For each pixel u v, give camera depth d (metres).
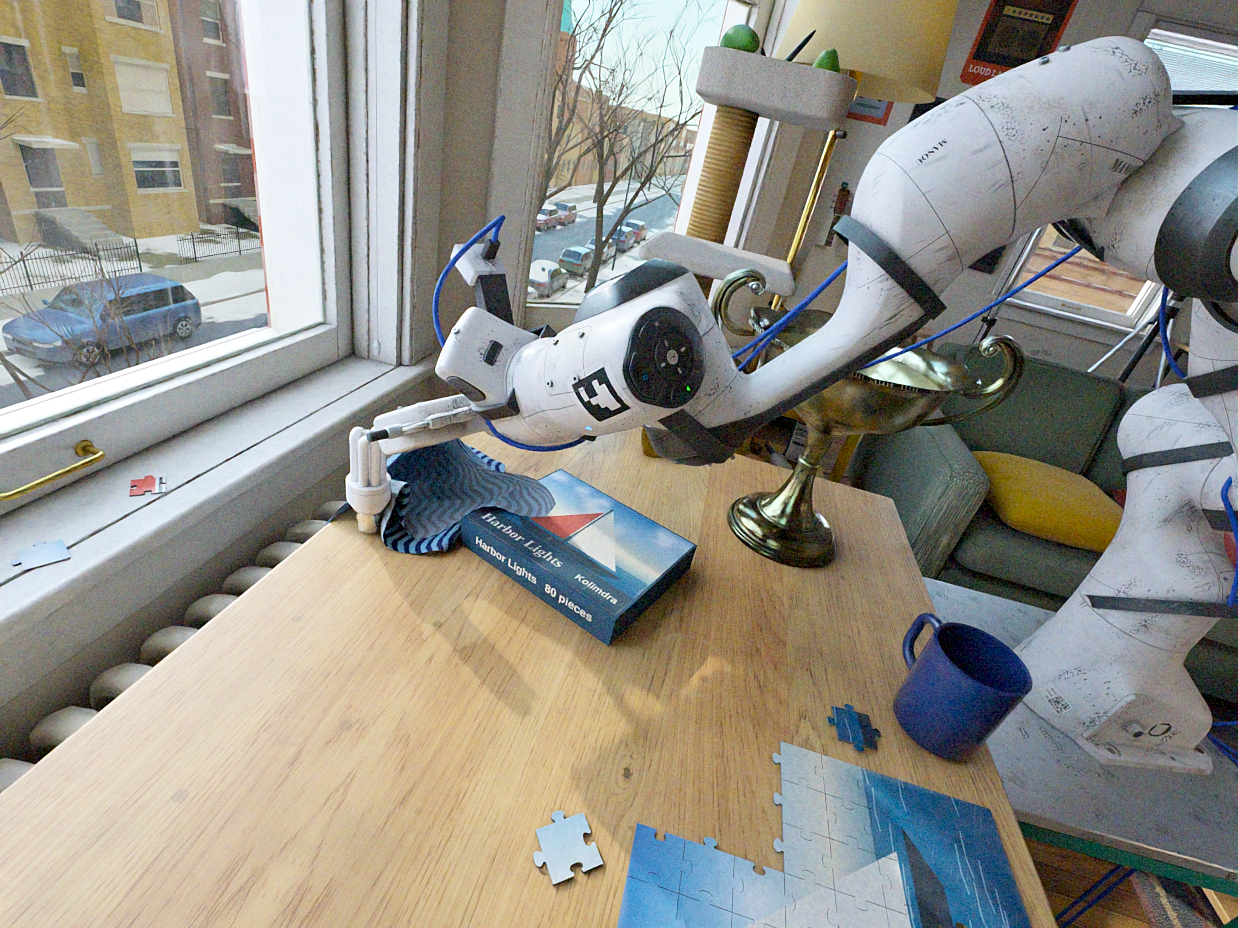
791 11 1.413
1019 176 0.376
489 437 0.854
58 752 0.381
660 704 0.513
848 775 0.488
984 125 0.375
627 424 0.416
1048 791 0.600
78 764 0.378
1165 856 0.571
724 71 1.012
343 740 0.427
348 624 0.516
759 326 0.660
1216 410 0.513
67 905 0.318
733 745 0.492
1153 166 0.392
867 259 0.433
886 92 1.433
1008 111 0.371
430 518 0.662
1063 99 0.362
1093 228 0.440
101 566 0.628
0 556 0.607
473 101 1.124
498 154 1.179
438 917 0.348
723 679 0.552
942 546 1.602
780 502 0.760
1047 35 3.433
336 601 0.536
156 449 0.811
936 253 0.409
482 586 0.591
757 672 0.569
